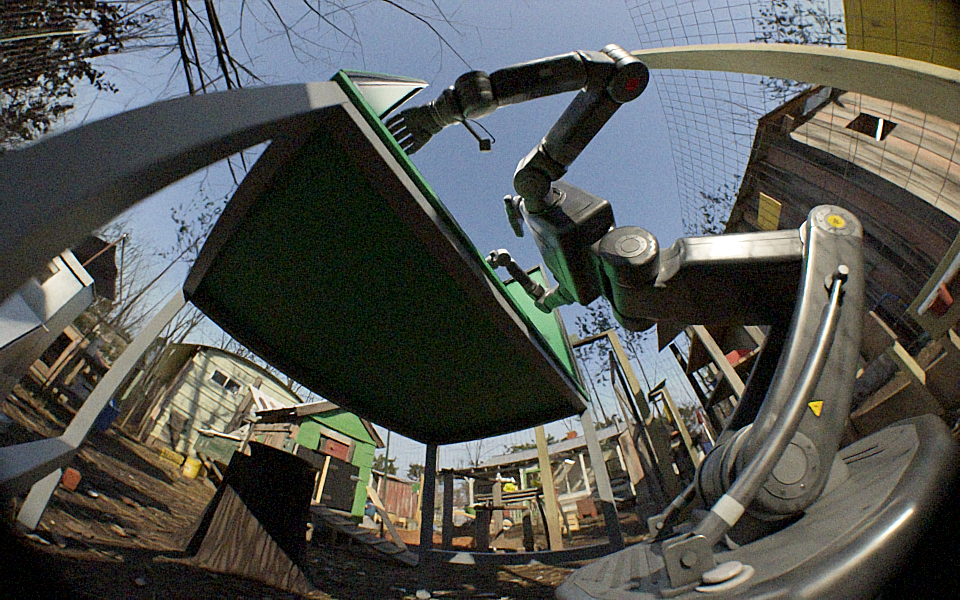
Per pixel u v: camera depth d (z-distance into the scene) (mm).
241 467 568
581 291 656
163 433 2323
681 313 439
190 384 3316
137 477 520
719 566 63
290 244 448
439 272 483
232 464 572
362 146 319
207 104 114
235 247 451
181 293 470
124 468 493
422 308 537
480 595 513
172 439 2411
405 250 456
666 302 432
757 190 2545
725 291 348
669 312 445
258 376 4784
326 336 603
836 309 127
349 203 405
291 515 541
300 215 414
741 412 276
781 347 293
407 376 701
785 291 270
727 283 337
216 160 140
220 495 459
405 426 951
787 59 354
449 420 907
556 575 671
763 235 303
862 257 135
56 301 227
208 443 1665
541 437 2076
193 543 270
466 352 627
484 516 1064
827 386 107
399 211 372
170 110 88
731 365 1039
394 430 902
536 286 1159
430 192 400
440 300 524
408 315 549
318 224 425
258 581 284
